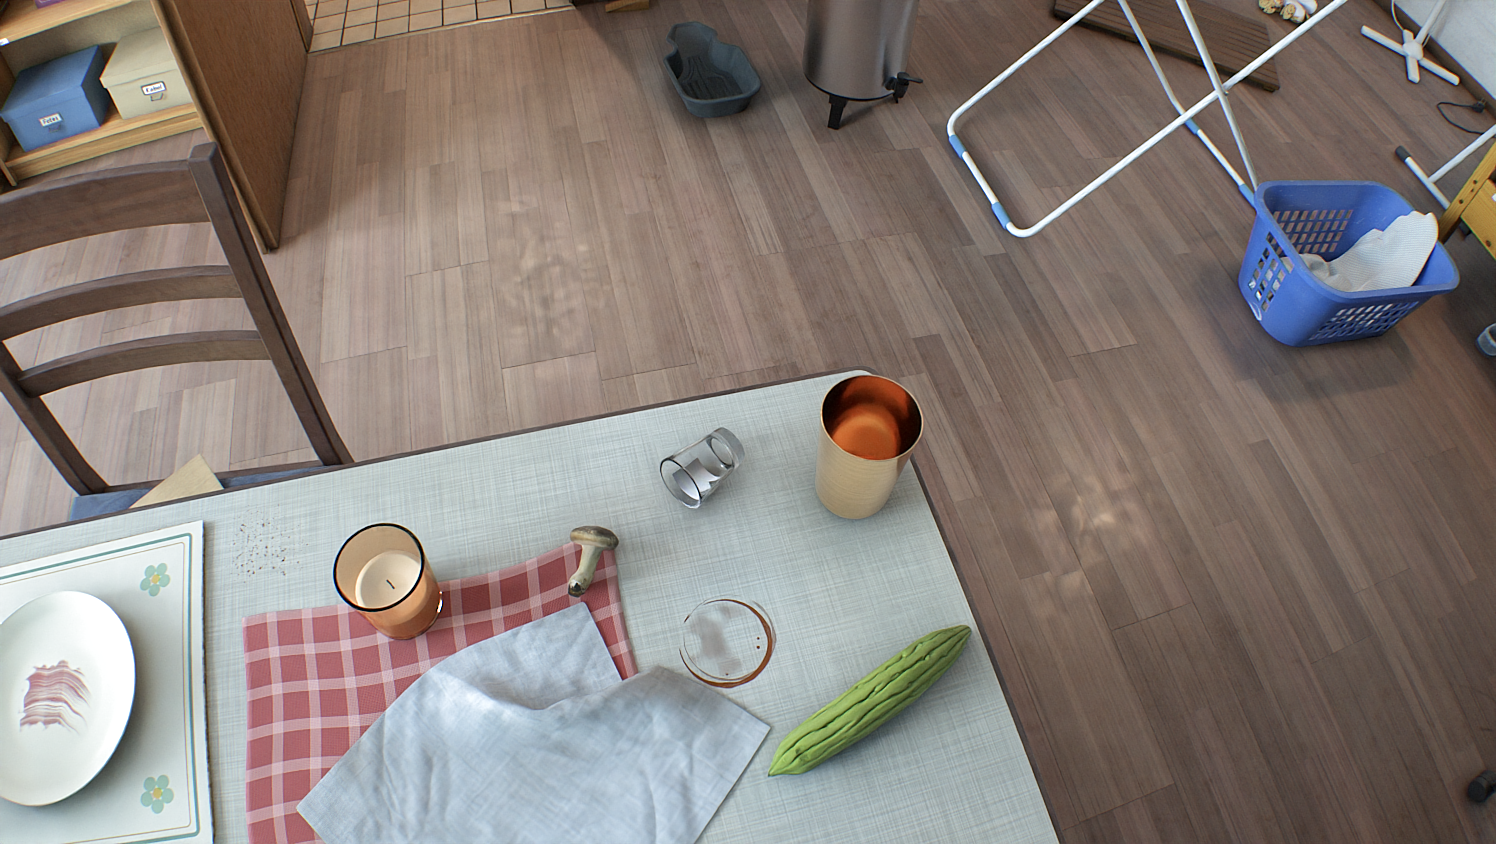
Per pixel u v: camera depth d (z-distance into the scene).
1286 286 1.775
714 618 0.685
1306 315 1.766
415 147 2.095
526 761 0.611
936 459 1.658
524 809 0.591
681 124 2.176
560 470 0.752
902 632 0.686
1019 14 2.618
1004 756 0.632
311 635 0.652
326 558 0.691
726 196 2.030
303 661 0.639
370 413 1.648
